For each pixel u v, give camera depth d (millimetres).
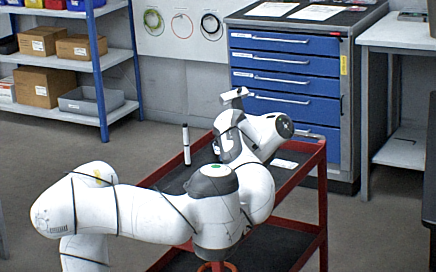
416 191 3981
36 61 5053
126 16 5111
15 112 5658
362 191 3902
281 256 2563
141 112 5265
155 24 4939
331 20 3744
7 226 3957
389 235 3581
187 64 4970
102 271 1727
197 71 4945
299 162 2520
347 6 4003
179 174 2503
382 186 4065
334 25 3654
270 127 1959
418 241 3511
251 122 2057
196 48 4828
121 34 5186
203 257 1620
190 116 5092
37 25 5584
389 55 4204
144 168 4521
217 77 4876
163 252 3591
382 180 4132
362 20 3729
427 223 2254
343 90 3732
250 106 4068
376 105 4111
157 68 5116
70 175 1691
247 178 1688
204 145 2713
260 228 2753
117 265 3512
